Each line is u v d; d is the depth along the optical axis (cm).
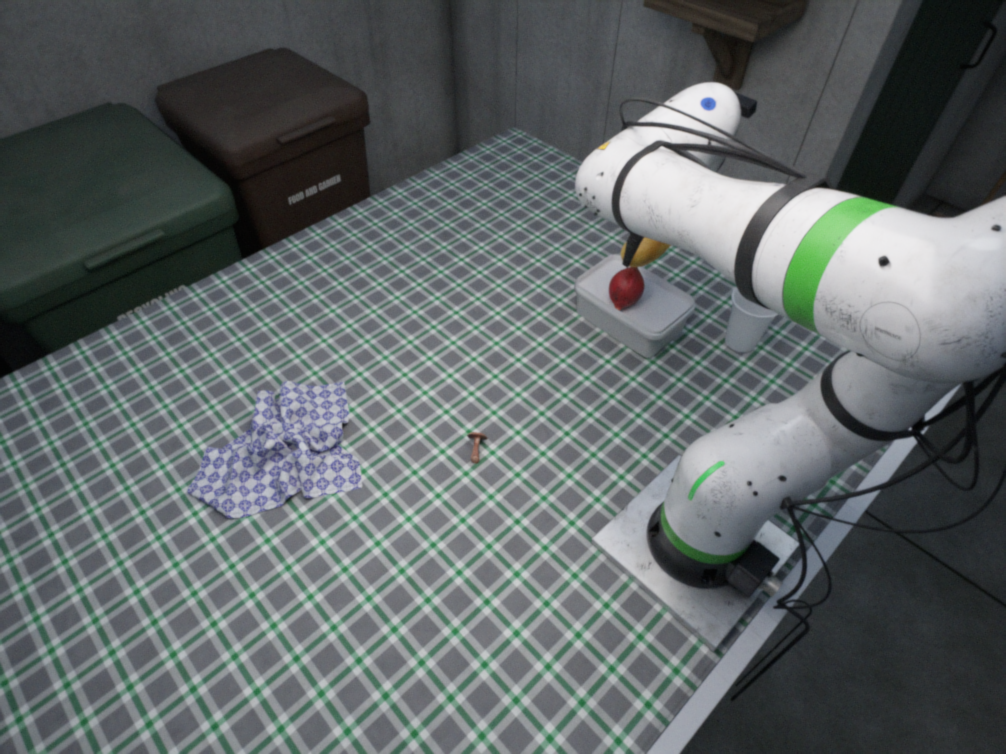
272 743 84.4
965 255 46.0
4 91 178.5
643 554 99.2
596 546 101.4
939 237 47.7
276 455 112.0
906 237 48.9
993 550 197.4
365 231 157.5
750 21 153.2
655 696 87.5
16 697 88.5
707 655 91.0
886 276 48.7
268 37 220.4
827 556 100.8
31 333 144.8
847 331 52.6
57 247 138.2
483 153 180.7
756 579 89.4
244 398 123.1
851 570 193.8
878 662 176.4
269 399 118.8
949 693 171.0
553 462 112.6
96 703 87.8
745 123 195.9
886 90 181.9
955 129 283.9
